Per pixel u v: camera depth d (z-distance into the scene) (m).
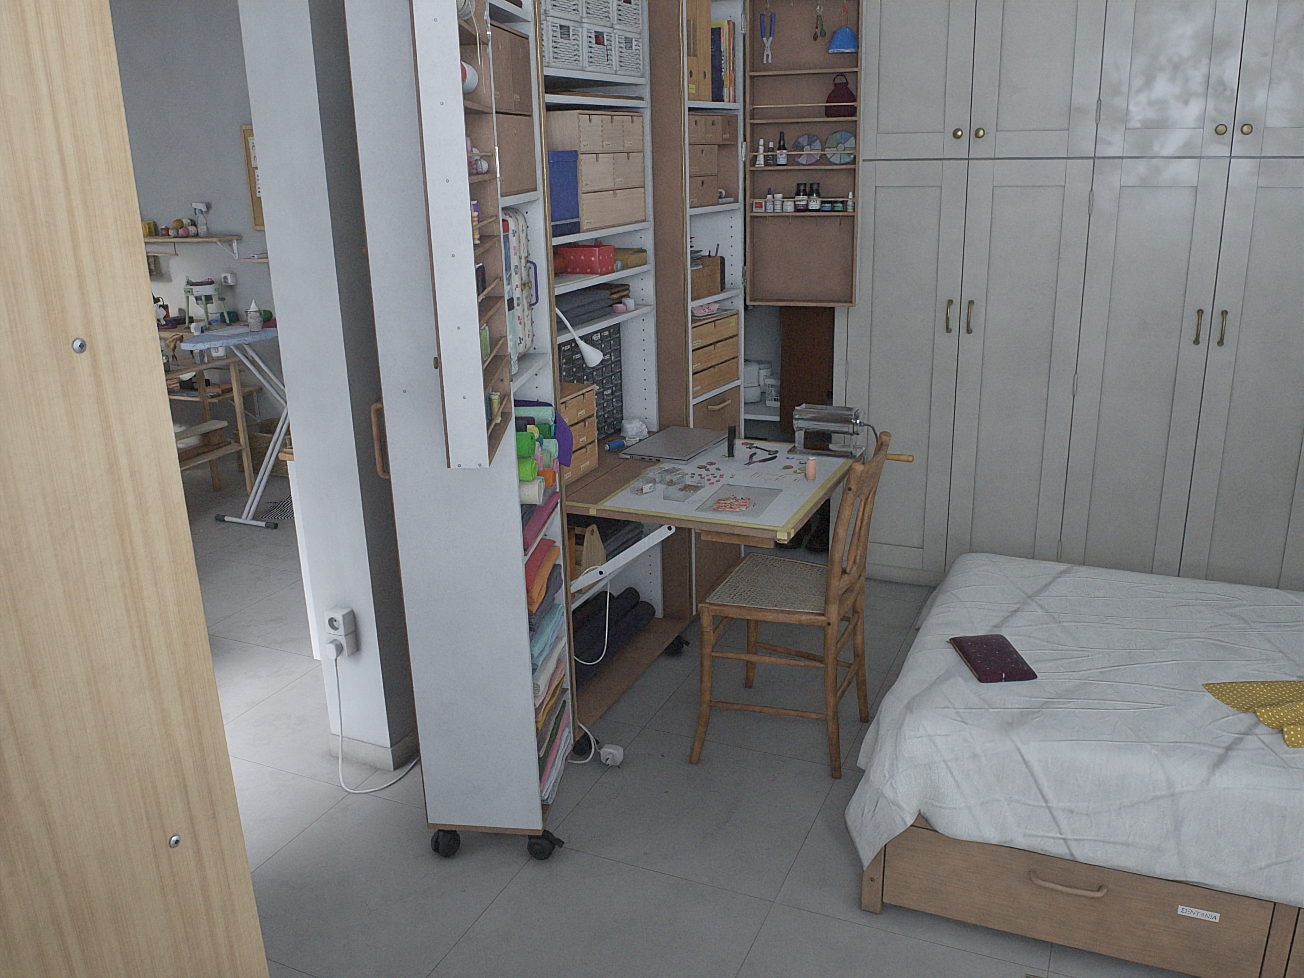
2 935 0.513
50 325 0.508
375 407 2.306
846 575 2.797
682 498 2.796
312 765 3.020
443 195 1.730
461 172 1.720
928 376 3.895
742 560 3.160
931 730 2.209
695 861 2.572
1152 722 2.183
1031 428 3.797
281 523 5.043
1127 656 2.468
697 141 3.297
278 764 3.028
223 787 0.643
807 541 4.550
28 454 0.504
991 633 2.605
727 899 2.437
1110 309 3.576
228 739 3.165
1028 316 3.692
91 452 0.536
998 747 2.160
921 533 4.078
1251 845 1.990
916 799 2.233
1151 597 2.781
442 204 1.735
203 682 0.621
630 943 2.308
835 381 4.037
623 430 3.416
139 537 0.569
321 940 2.334
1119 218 3.484
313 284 2.611
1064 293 3.614
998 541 3.964
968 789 2.192
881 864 2.330
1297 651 2.461
